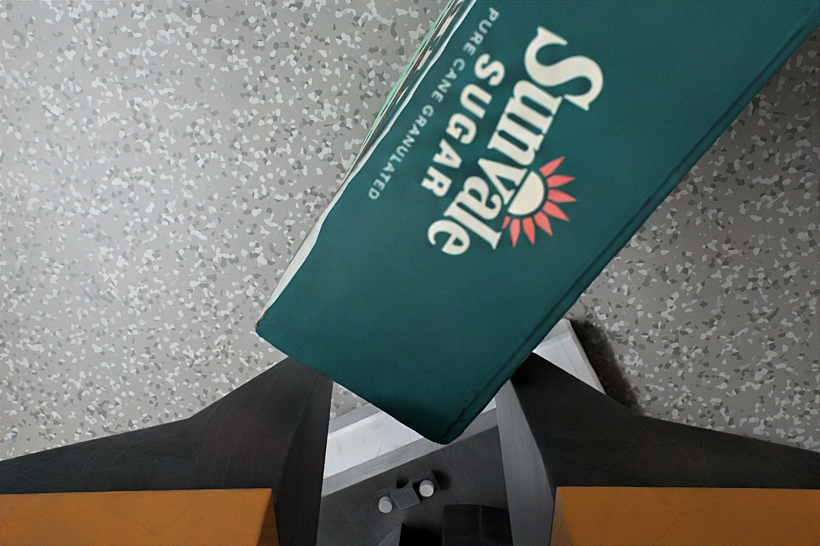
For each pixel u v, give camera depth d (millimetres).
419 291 100
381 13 253
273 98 267
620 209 93
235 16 259
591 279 98
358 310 101
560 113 89
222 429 95
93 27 266
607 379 288
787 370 279
